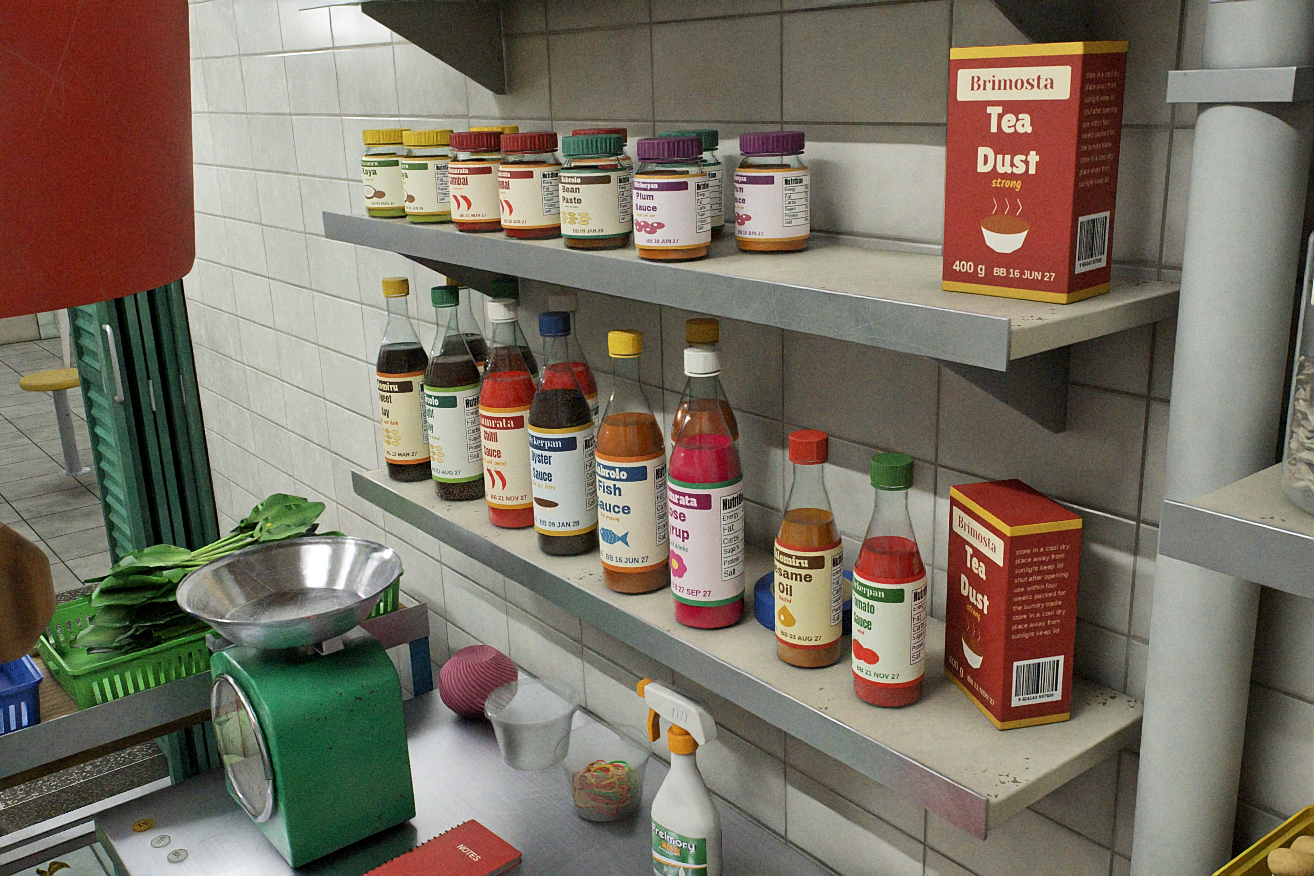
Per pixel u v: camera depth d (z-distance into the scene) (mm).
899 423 1148
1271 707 917
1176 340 840
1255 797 942
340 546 1535
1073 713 985
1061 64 803
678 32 1280
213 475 2871
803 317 905
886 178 1101
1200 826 898
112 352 2661
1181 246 897
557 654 1754
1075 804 1078
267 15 2091
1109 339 959
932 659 1081
